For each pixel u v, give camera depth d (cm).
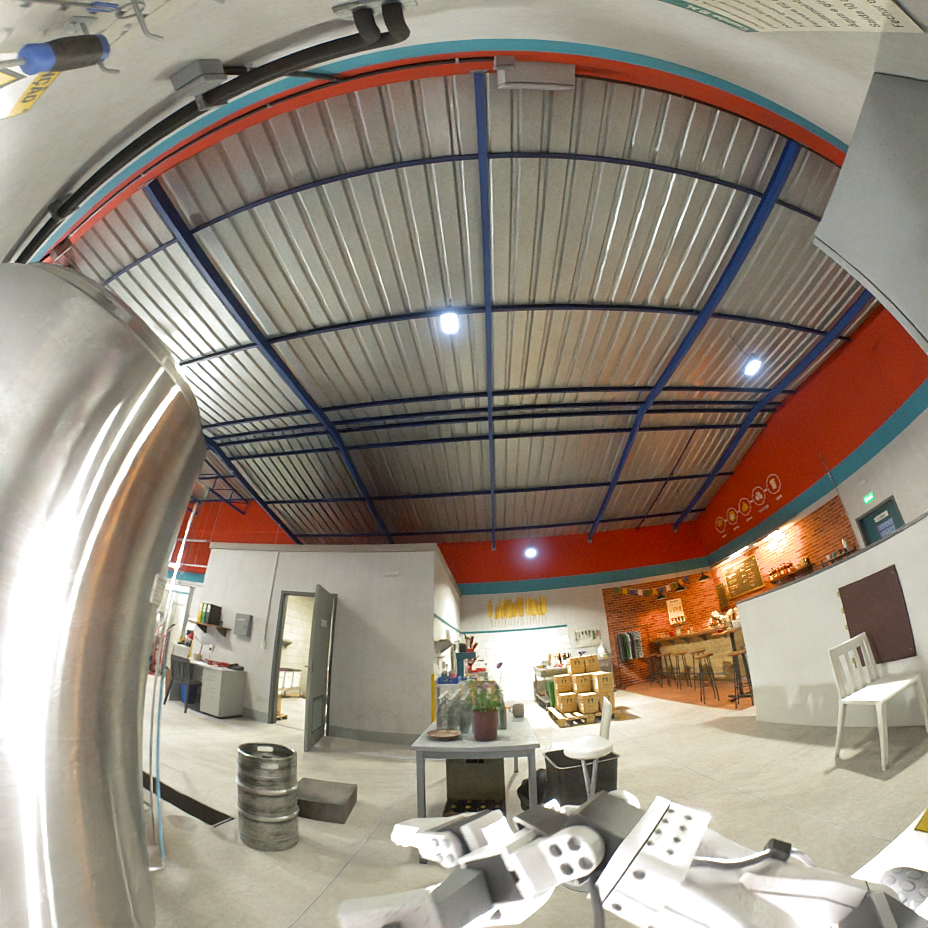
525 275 320.5
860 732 90.7
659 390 479.8
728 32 20.0
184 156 134.1
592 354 442.4
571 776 125.6
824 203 164.5
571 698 459.9
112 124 25.6
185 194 182.0
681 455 653.5
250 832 92.6
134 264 218.4
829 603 163.8
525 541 928.0
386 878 87.9
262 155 175.3
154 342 64.0
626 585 830.1
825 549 417.1
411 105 161.4
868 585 126.8
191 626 699.9
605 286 329.0
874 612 116.5
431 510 812.6
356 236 266.5
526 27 46.4
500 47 71.0
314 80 80.5
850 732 99.3
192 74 24.8
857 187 23.1
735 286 304.1
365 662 409.8
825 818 47.3
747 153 158.0
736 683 309.9
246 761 116.3
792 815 64.1
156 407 62.5
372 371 461.5
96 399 44.9
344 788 173.1
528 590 853.2
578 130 178.7
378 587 468.0
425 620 438.7
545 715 504.2
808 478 469.3
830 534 407.3
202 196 190.2
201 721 281.6
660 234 259.2
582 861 7.1
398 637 427.5
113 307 50.7
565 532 914.4
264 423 571.9
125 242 196.3
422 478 715.5
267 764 123.4
